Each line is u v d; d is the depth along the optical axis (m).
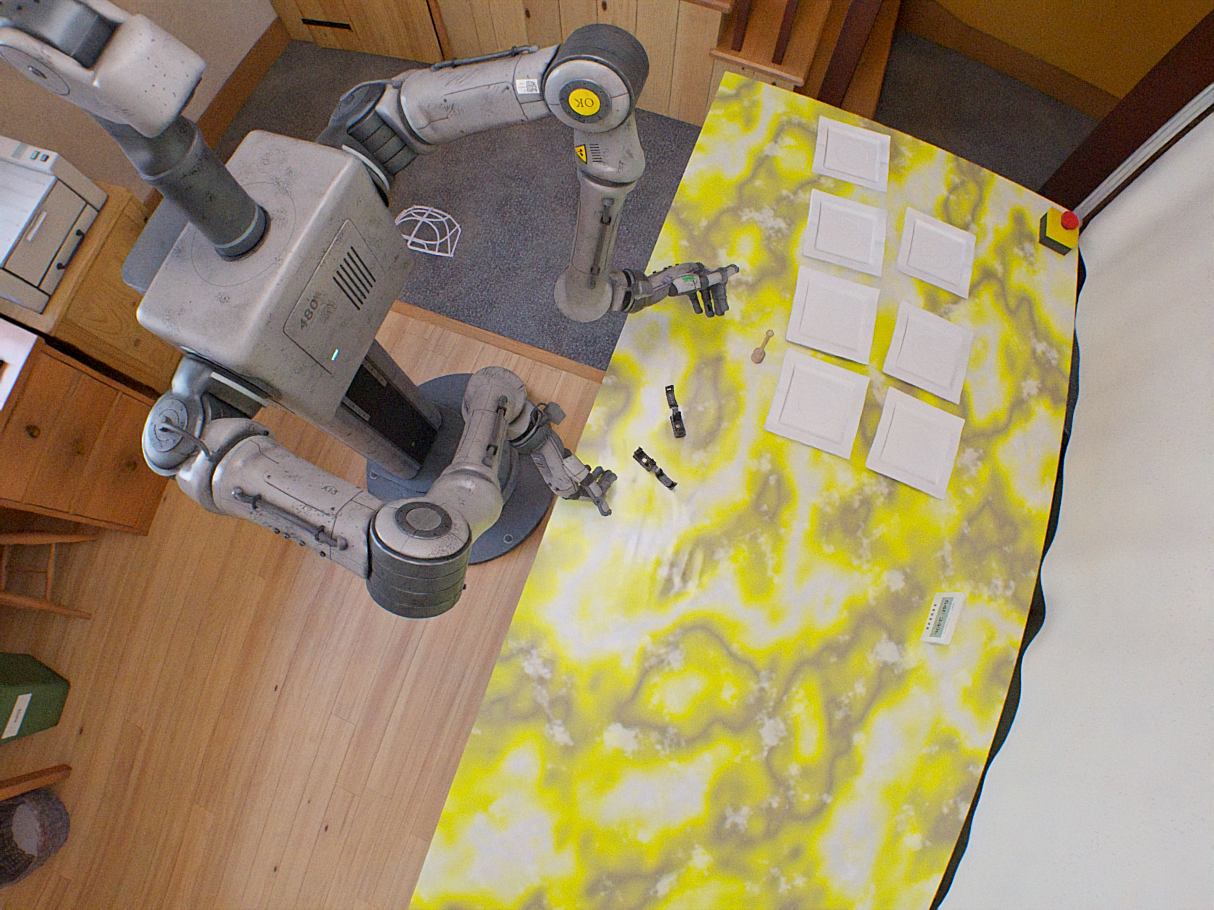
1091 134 1.554
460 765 0.979
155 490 1.801
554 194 2.048
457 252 2.004
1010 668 1.006
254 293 0.590
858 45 1.511
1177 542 0.713
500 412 0.804
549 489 1.806
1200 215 0.804
